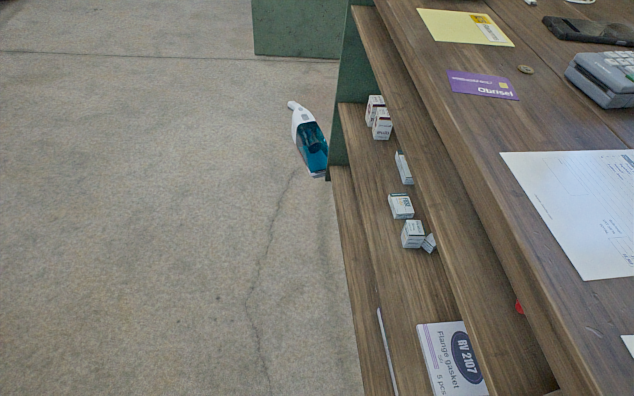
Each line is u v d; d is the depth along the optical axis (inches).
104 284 46.35
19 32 85.16
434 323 29.61
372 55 32.47
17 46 81.10
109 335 42.28
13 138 61.93
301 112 64.60
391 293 31.54
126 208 54.63
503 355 15.52
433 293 31.95
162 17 97.85
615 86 16.23
